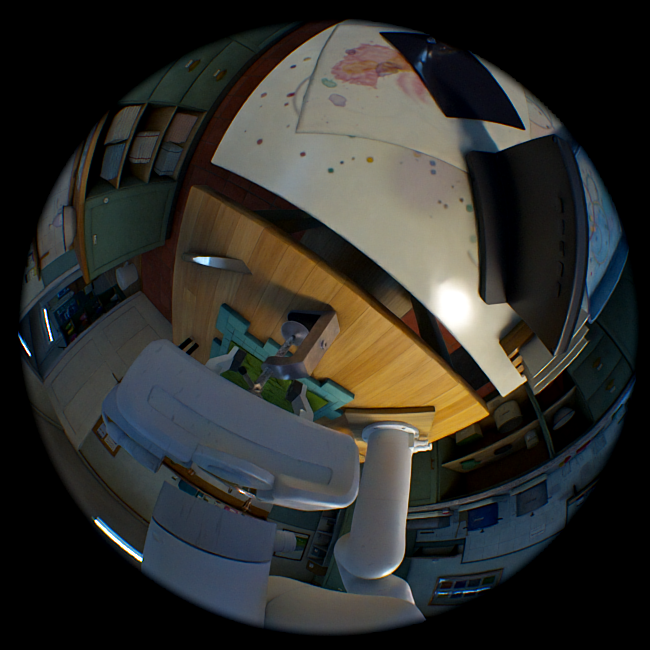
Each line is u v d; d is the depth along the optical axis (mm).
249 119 138
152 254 1373
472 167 116
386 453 291
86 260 428
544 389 925
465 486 1126
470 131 93
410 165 149
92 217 328
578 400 429
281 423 132
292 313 262
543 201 61
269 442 115
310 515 1994
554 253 72
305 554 1405
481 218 146
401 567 682
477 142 99
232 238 228
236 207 211
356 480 119
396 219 189
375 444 320
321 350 210
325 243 799
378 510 201
